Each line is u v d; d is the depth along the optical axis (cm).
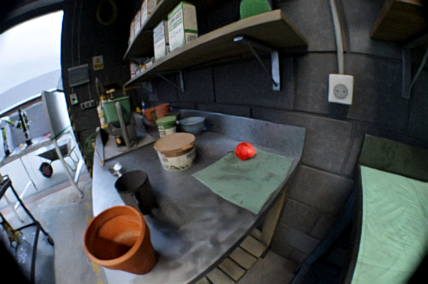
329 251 42.7
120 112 56.9
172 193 35.3
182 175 43.1
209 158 52.1
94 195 31.9
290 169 40.2
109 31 136.5
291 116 46.7
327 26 27.1
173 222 26.3
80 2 84.5
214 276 49.6
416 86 11.8
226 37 29.5
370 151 26.8
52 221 72.8
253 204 29.7
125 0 132.4
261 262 69.5
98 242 13.0
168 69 75.3
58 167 191.3
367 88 25.1
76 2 79.8
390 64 17.1
